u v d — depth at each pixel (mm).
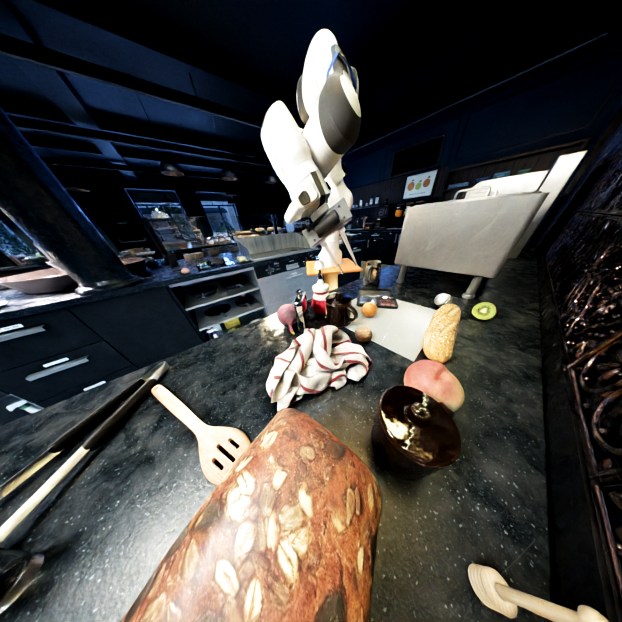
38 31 1601
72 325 867
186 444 236
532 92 2221
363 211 4830
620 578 109
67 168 4307
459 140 2882
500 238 447
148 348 1129
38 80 1761
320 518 98
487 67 2365
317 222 369
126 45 1624
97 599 139
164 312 1106
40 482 209
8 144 612
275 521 96
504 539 152
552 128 2214
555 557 141
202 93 2462
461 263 535
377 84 2527
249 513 100
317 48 358
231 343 436
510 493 176
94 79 1645
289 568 84
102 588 143
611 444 155
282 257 1507
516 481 184
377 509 112
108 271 885
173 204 5932
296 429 139
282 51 1947
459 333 414
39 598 141
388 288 705
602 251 357
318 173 321
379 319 494
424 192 3532
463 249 517
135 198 5277
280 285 1641
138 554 157
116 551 159
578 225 622
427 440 154
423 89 2274
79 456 217
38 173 674
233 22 1640
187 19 1591
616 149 740
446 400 216
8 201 643
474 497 175
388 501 177
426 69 2150
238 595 78
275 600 77
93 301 881
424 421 158
